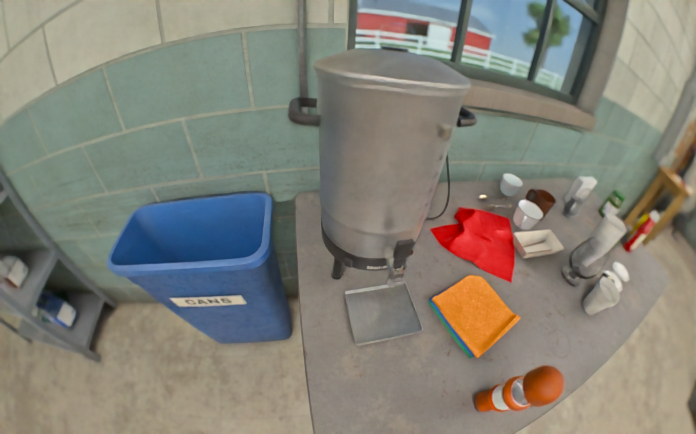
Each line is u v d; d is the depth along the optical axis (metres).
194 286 0.590
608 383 0.749
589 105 0.752
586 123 0.736
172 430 0.647
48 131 0.375
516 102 0.637
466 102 0.620
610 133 0.842
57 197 0.522
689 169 1.434
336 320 0.453
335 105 0.263
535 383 0.204
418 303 0.488
